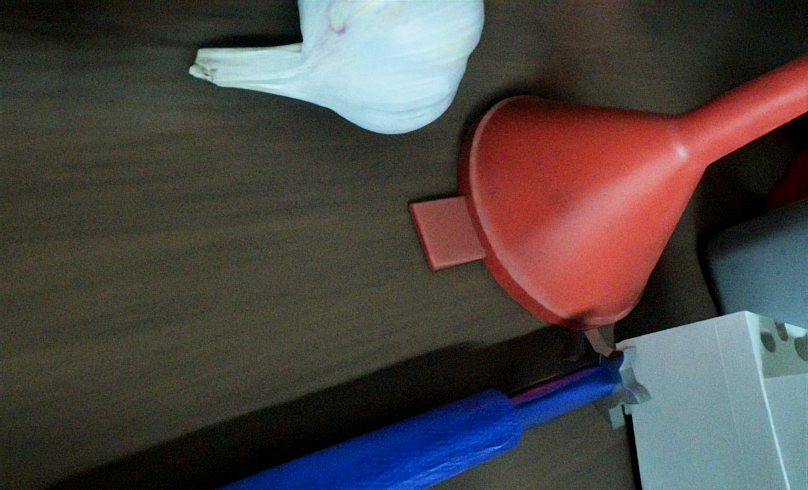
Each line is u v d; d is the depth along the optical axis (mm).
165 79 155
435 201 187
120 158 142
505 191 189
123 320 130
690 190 182
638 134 178
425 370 167
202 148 154
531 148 191
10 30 138
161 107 151
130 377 127
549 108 203
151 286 135
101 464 119
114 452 121
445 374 171
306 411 145
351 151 180
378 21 137
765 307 240
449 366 172
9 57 136
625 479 195
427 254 180
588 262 187
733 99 162
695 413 183
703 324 187
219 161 155
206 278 143
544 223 185
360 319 162
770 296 238
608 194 179
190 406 131
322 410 147
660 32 321
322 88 155
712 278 257
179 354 134
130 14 156
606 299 197
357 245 169
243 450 134
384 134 189
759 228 245
